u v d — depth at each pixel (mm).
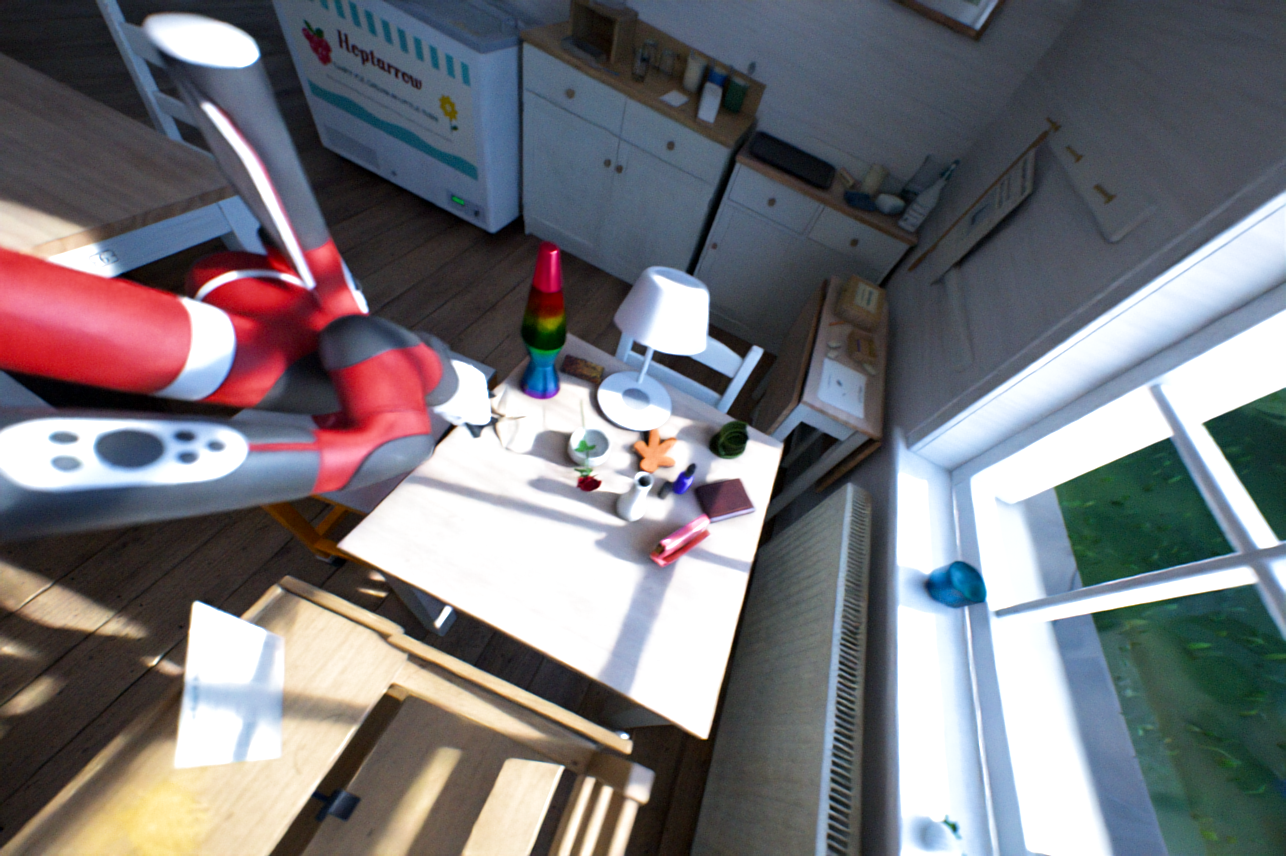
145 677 1114
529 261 2435
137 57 1221
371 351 492
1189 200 793
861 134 2037
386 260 2131
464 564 753
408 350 535
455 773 733
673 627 791
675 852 1196
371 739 918
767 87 2036
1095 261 920
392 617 1311
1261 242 682
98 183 995
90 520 319
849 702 876
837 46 1867
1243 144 755
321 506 1430
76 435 308
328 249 643
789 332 1948
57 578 1176
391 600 1335
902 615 885
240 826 523
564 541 825
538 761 770
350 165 2455
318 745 575
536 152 2187
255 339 493
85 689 1078
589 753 659
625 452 981
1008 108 1757
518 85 2053
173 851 502
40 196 936
